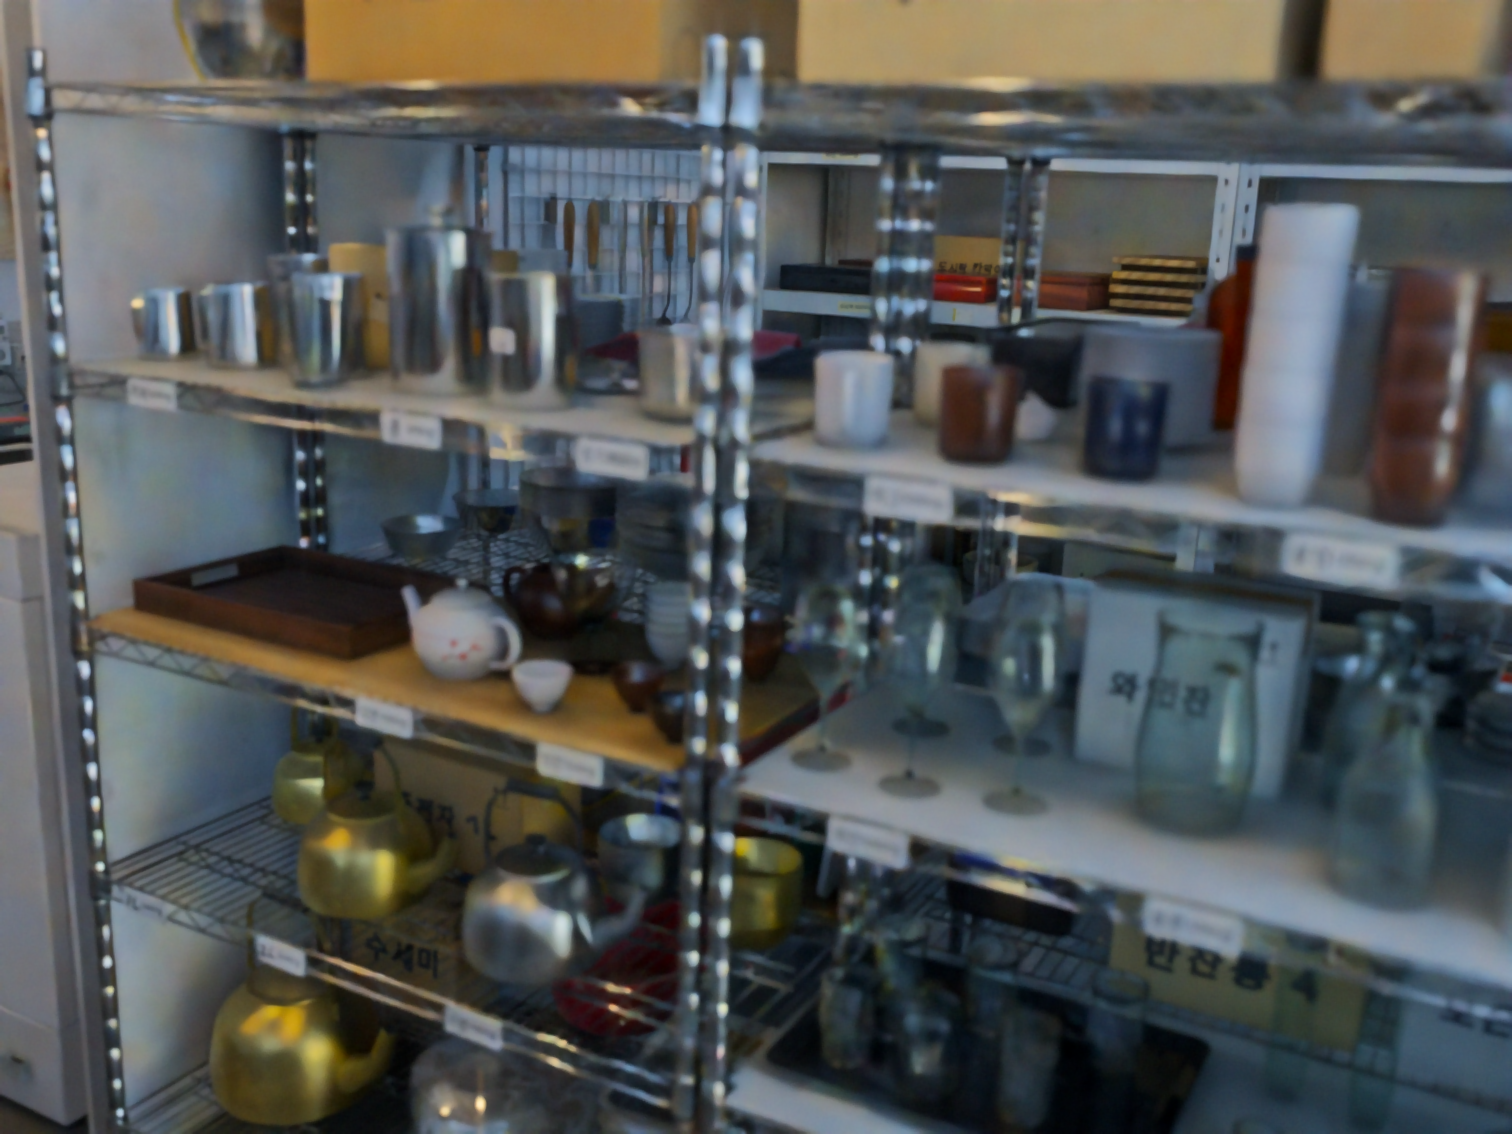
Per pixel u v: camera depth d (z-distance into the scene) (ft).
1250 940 5.888
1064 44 4.187
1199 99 4.319
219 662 6.191
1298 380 4.069
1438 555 3.834
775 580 8.205
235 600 6.928
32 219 6.435
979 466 4.694
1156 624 5.170
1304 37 4.186
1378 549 3.890
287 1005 7.244
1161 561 11.513
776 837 7.556
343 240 7.882
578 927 6.084
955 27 4.339
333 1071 7.237
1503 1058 5.509
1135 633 5.211
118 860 7.043
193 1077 7.596
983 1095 5.383
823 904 6.858
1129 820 4.893
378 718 5.789
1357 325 4.637
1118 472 4.504
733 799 5.089
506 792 6.787
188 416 7.166
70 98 6.364
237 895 7.925
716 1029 5.308
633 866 6.593
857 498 6.795
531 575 6.563
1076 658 6.237
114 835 7.156
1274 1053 5.782
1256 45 3.930
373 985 8.410
